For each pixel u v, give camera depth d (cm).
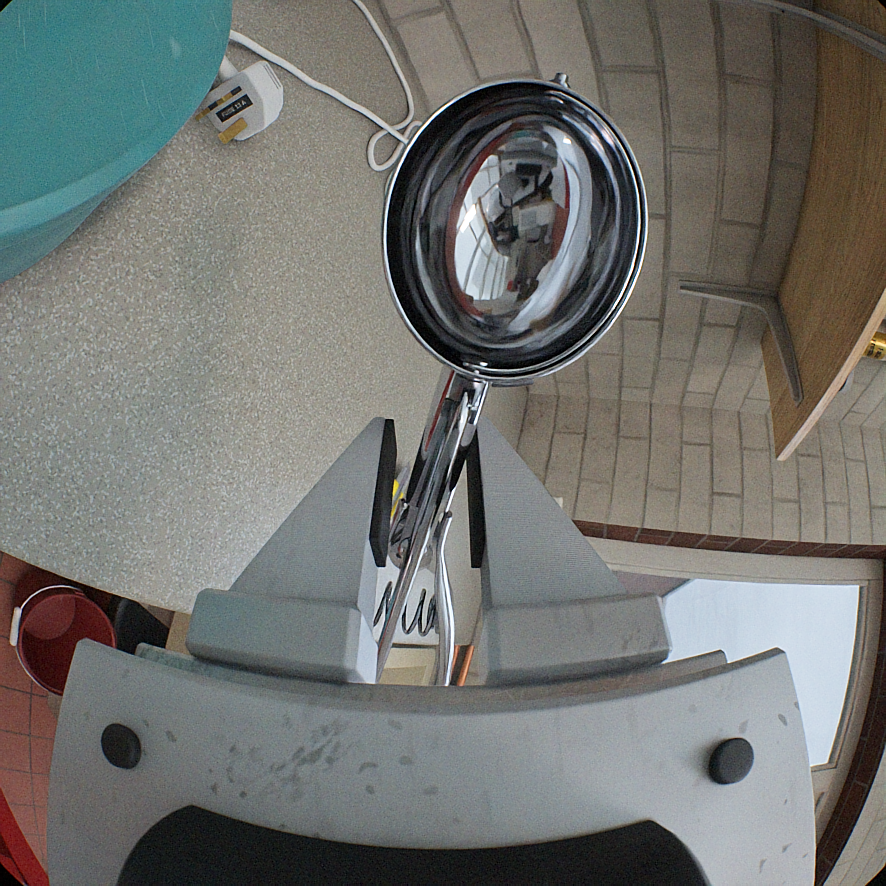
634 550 88.3
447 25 31.1
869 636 53.0
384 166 35.8
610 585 6.2
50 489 13.7
